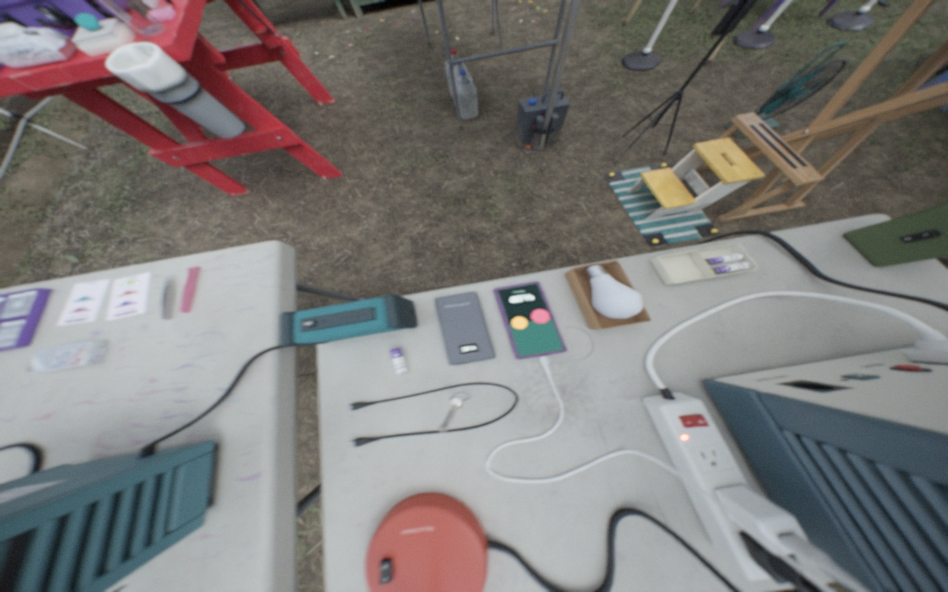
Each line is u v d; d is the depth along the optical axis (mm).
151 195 1458
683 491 220
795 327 261
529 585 206
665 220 1122
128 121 923
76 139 1708
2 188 1448
